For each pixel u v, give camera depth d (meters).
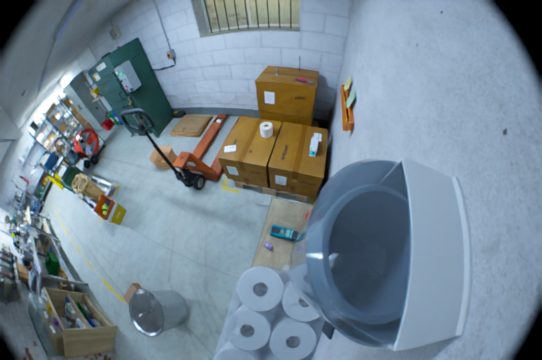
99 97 2.142
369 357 0.195
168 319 0.973
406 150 0.309
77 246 1.636
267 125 1.488
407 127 0.304
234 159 1.445
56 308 0.645
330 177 1.353
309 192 1.575
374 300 0.203
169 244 1.648
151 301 0.990
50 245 1.360
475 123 0.094
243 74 1.834
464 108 0.112
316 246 0.189
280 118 1.768
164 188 1.997
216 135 2.358
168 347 1.097
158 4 0.888
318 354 0.426
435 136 0.199
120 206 1.757
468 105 0.101
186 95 2.328
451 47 0.089
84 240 1.688
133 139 2.623
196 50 1.575
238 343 0.502
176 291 1.408
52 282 1.011
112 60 1.125
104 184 2.171
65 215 1.953
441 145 0.183
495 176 0.067
